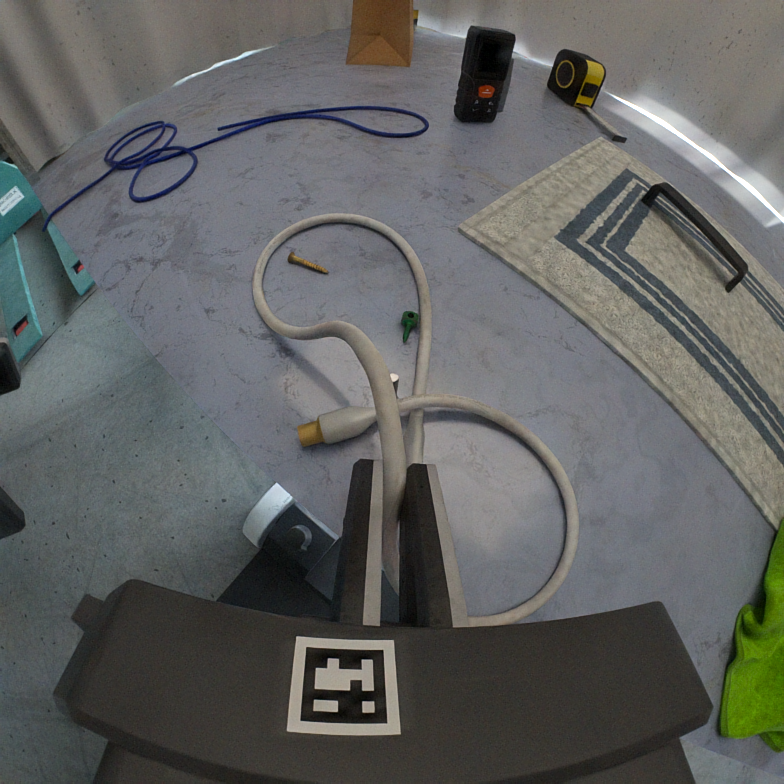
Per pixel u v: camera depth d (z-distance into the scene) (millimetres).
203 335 193
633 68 392
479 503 165
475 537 158
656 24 295
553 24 412
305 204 242
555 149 310
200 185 254
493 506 164
